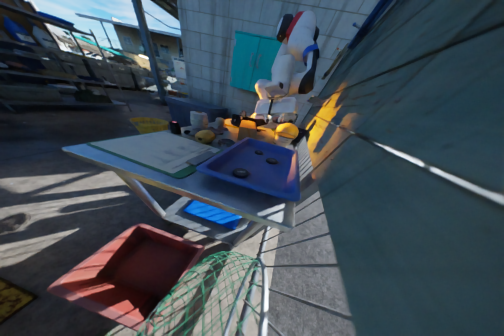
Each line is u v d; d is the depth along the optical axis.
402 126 0.145
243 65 1.444
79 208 0.821
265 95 0.869
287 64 0.434
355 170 0.182
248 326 0.551
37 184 0.899
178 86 3.688
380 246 0.105
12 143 1.193
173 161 0.322
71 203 0.837
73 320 0.474
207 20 1.461
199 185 0.273
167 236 0.650
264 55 1.330
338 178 0.210
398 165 0.126
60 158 1.160
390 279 0.089
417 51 0.189
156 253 0.699
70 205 0.825
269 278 0.716
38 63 2.655
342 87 0.506
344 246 0.135
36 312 0.472
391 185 0.123
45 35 1.632
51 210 0.776
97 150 0.301
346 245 0.134
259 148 0.535
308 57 0.489
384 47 0.316
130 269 0.622
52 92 1.866
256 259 0.354
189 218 0.734
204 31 1.538
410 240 0.090
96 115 2.205
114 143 0.335
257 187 0.248
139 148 0.340
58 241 0.658
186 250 0.706
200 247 0.638
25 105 1.946
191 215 0.753
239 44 1.325
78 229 0.722
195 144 0.439
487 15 0.121
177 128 0.478
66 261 0.602
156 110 3.370
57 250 0.628
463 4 0.154
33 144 1.242
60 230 0.700
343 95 0.437
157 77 3.522
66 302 0.504
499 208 0.065
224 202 0.247
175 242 0.671
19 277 0.532
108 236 0.724
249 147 0.531
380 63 0.289
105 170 1.151
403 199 0.107
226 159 0.370
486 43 0.109
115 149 0.313
